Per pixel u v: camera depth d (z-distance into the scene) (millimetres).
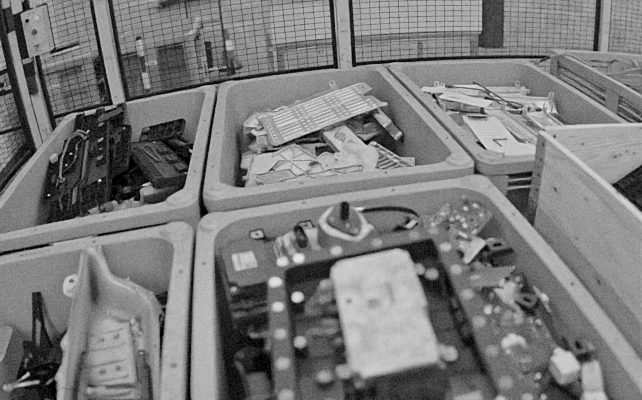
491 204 1293
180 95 2292
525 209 1618
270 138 2091
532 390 859
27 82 2155
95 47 3821
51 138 2010
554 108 2173
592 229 1099
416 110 1849
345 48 2440
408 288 834
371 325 788
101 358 1089
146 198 1739
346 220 1114
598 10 2493
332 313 830
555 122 2005
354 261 902
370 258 902
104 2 2062
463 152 1529
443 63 2417
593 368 793
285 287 877
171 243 1221
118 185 1933
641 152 1385
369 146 1757
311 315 883
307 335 817
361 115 2196
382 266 882
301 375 790
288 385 723
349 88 2283
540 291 1095
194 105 2330
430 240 917
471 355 765
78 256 1245
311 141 2175
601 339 867
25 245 1339
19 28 2009
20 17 1978
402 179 1438
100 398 997
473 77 2476
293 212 1313
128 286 1193
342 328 798
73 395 933
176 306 1024
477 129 1914
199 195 1446
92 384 971
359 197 1334
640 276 930
